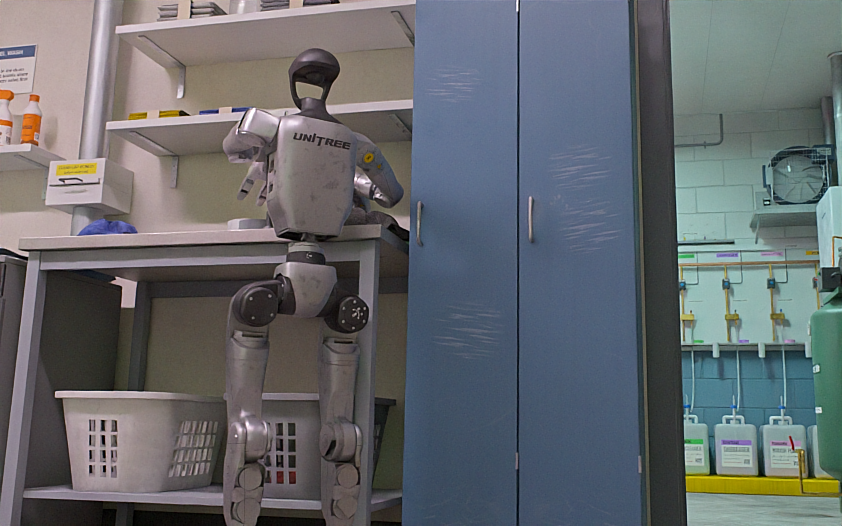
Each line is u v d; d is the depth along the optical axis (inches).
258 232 92.40
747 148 254.48
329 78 88.53
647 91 110.21
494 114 95.07
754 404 240.55
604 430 85.92
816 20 198.39
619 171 90.59
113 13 127.15
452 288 92.38
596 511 84.63
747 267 247.30
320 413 85.22
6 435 98.24
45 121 131.73
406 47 119.88
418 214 93.35
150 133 115.75
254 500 76.74
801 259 244.30
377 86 119.76
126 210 124.21
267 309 80.02
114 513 116.49
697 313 248.08
